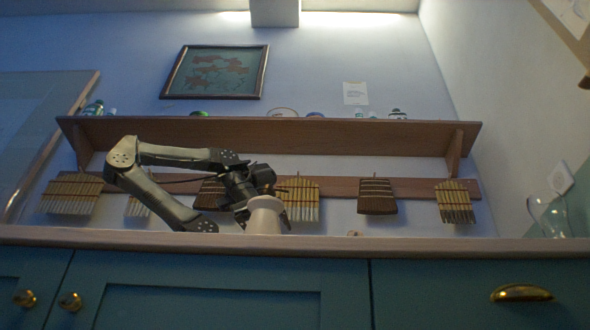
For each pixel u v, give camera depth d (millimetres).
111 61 2150
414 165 1605
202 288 707
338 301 685
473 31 1617
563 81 1014
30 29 2447
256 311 682
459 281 707
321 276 719
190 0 2502
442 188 1437
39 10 2559
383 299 687
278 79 2006
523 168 1223
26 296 656
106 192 1514
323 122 1500
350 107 1852
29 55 2224
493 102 1442
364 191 1421
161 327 662
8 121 1731
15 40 2355
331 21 2424
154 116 1517
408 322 657
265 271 726
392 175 1570
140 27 2410
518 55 1252
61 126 1555
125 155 1034
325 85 1969
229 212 1456
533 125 1167
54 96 1853
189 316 676
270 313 680
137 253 752
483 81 1529
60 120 1529
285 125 1519
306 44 2236
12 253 749
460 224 1410
